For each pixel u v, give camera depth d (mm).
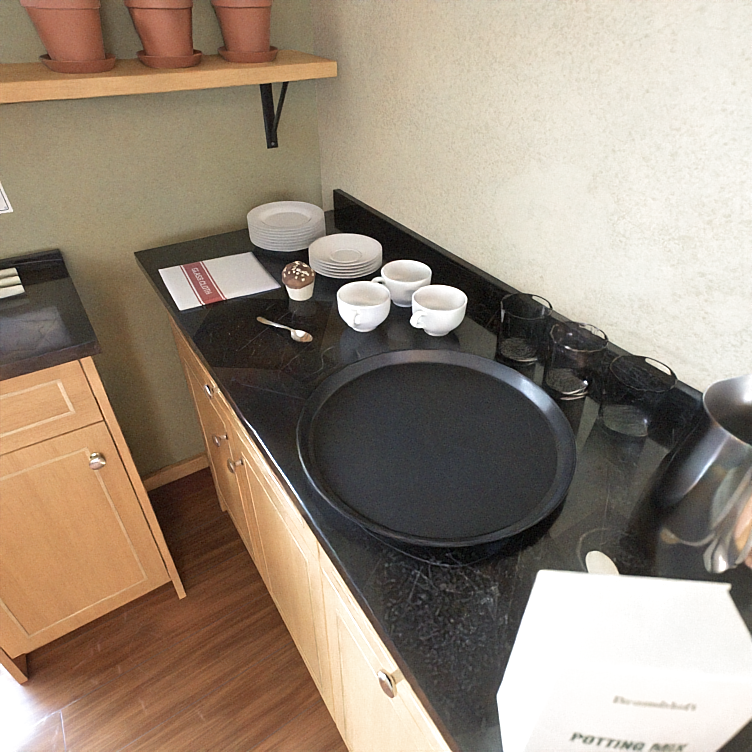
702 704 306
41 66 955
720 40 567
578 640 306
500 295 942
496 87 828
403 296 938
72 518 1120
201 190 1262
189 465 1653
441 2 867
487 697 457
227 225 1341
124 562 1265
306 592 925
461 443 688
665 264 692
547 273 862
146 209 1218
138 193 1192
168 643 1359
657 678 296
